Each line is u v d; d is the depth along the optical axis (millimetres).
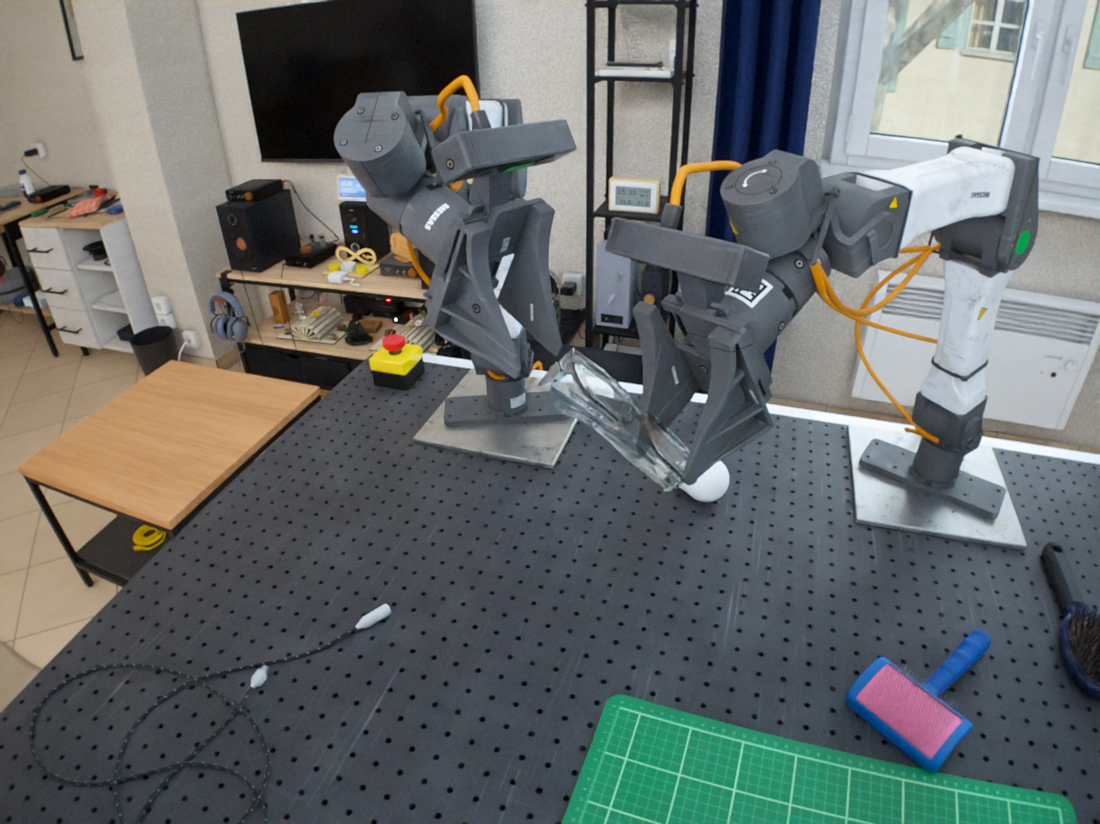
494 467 941
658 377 517
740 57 1552
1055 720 559
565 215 2290
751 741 575
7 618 1630
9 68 2748
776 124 1619
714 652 666
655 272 1958
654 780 549
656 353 508
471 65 1993
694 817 518
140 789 533
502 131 449
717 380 459
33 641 1570
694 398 1087
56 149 2921
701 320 460
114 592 1735
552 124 490
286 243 2472
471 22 1920
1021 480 872
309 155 2352
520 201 531
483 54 2077
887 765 542
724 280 396
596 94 2036
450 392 1117
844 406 2316
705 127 1982
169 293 2646
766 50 1655
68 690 618
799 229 462
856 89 1769
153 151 2278
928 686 584
